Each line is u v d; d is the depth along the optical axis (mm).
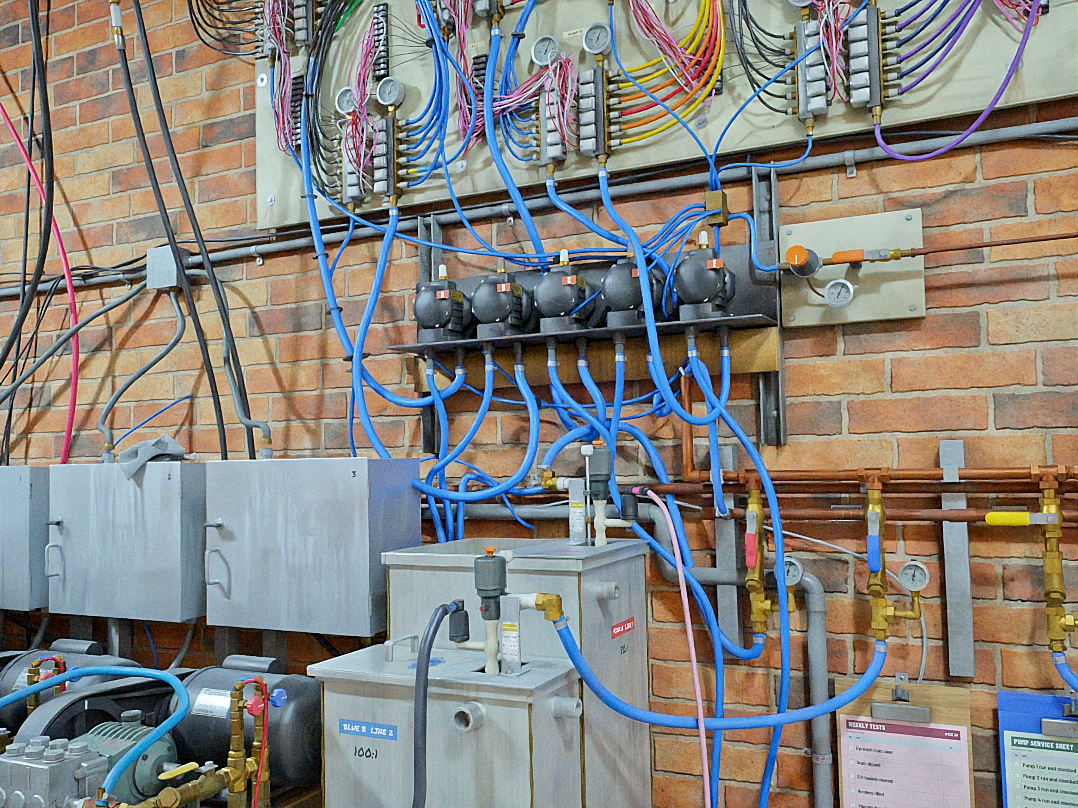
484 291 2017
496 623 1560
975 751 1728
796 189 1908
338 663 1652
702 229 1992
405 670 1585
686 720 1671
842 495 1847
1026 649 1697
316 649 2402
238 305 2561
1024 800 1656
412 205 2280
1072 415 1679
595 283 2046
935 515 1728
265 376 2510
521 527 2156
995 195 1747
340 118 2372
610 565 1773
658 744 1994
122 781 1575
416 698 1494
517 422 2170
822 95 1819
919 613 1703
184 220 2662
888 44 1769
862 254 1738
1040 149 1717
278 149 2459
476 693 1497
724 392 1841
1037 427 1702
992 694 1719
